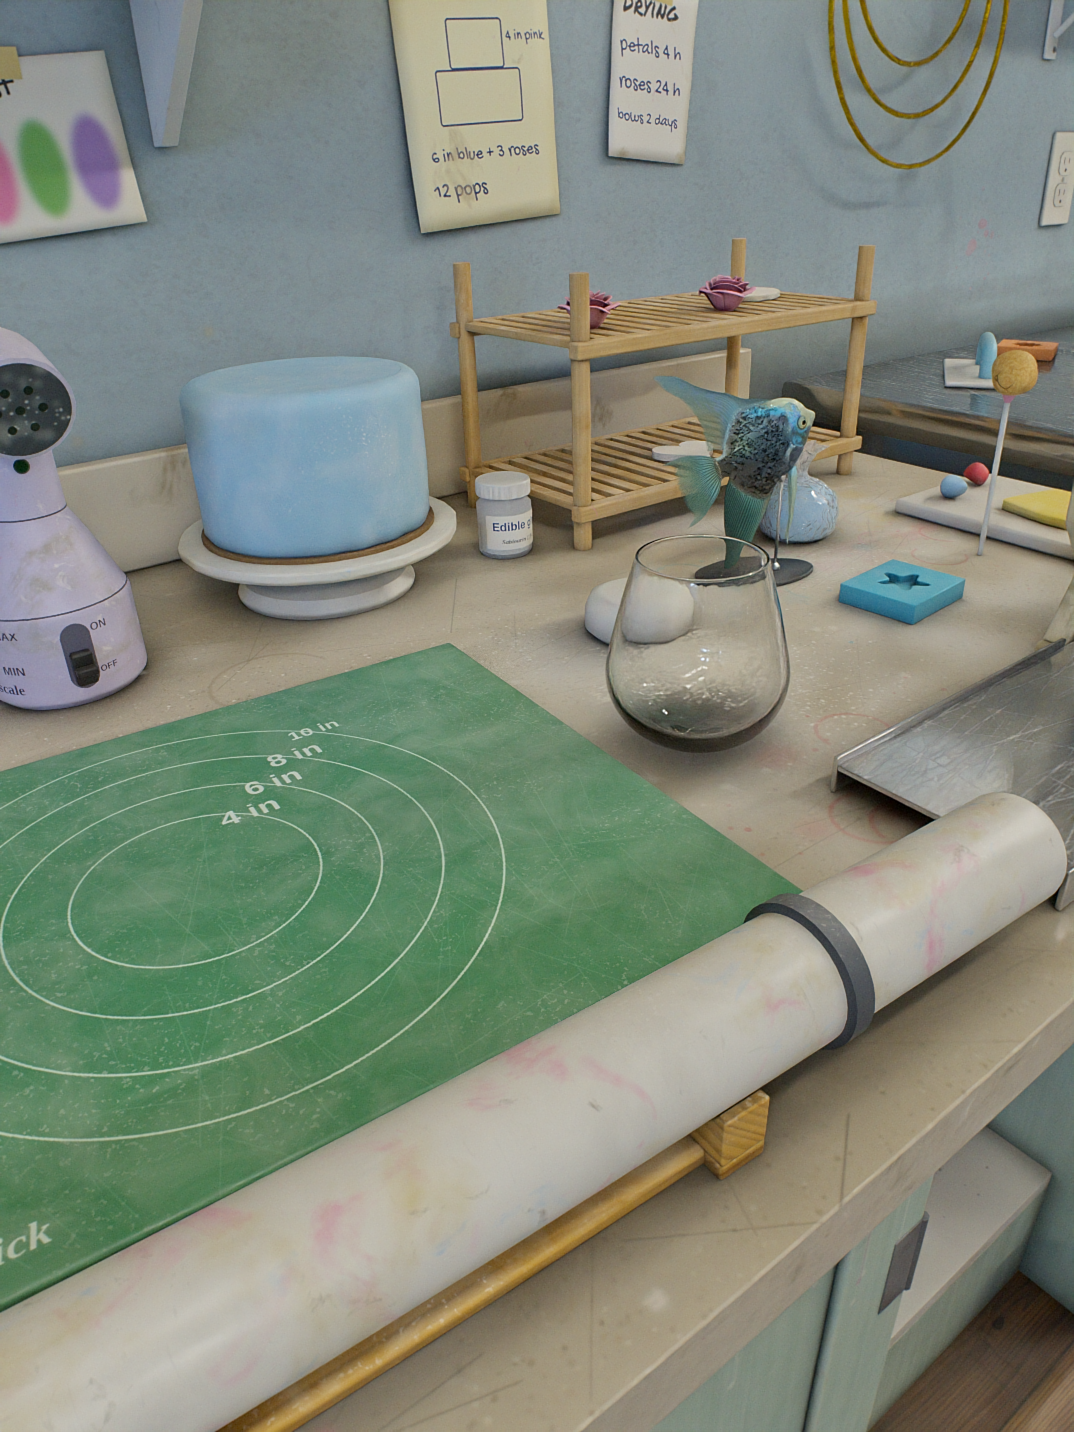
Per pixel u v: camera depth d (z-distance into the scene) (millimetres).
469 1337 259
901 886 325
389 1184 235
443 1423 241
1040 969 371
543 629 656
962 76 1108
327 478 623
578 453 750
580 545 784
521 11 813
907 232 1204
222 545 659
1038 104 1268
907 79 1110
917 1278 979
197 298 748
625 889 404
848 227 1140
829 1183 296
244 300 769
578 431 742
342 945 380
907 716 541
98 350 720
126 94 670
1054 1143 1062
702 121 964
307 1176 237
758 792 481
